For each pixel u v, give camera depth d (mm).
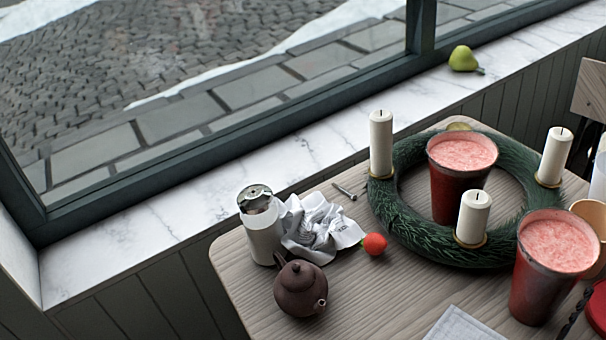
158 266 831
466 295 528
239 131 1017
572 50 1297
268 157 1011
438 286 545
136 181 916
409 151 712
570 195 628
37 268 822
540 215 451
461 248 534
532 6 1400
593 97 866
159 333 934
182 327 965
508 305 502
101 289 784
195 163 972
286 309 519
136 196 935
